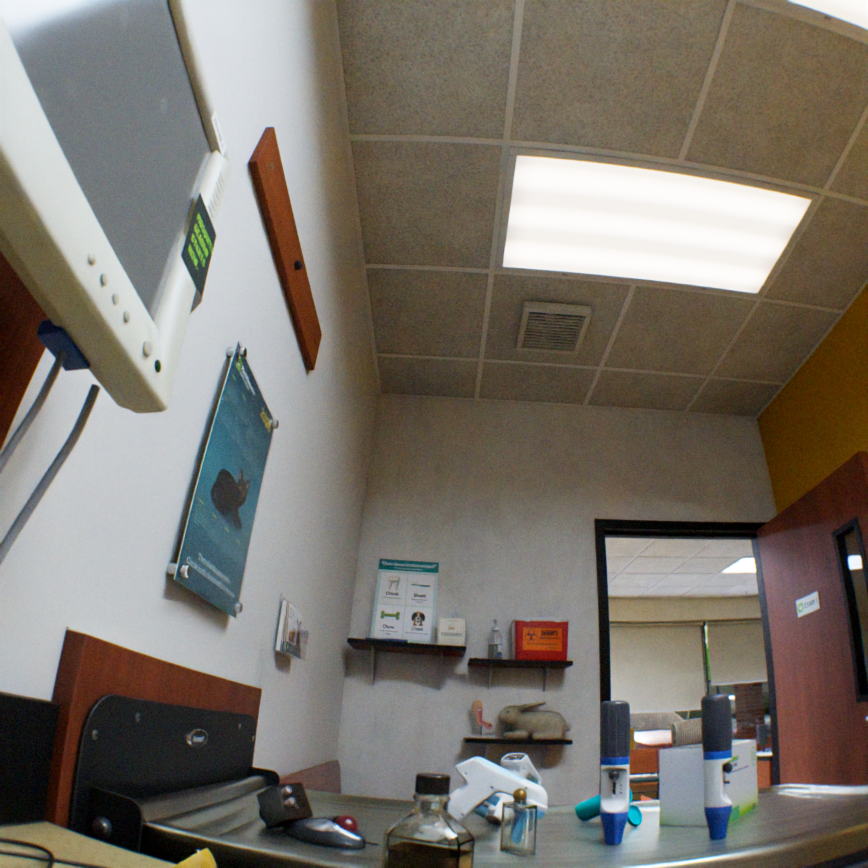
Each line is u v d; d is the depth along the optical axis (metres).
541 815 0.655
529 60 1.456
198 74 0.419
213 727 0.833
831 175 1.610
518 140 1.705
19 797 0.377
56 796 0.423
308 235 1.436
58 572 0.508
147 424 0.699
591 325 2.489
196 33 0.673
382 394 3.104
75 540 0.541
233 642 1.034
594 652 2.418
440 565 2.636
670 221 1.913
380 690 2.343
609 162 1.727
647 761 5.829
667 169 1.716
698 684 6.476
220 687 0.888
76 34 0.236
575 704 2.302
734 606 6.881
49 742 0.439
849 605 1.835
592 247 2.072
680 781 0.728
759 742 3.895
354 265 2.134
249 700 1.036
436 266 2.243
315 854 0.483
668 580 6.138
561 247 2.089
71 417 0.531
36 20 0.197
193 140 0.434
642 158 1.706
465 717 2.283
